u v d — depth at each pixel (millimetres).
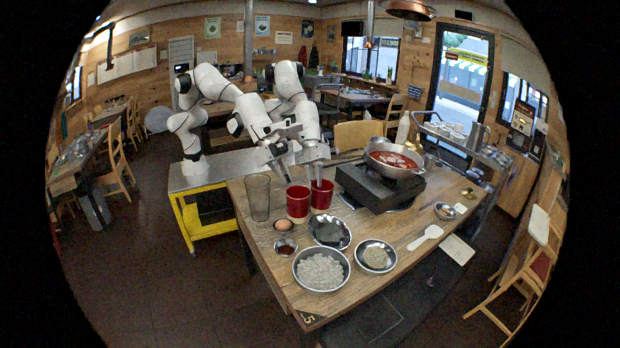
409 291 811
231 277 1307
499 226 1739
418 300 765
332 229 734
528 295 767
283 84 937
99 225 1377
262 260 660
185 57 3308
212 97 813
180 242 1504
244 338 955
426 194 961
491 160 1047
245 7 1890
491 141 2217
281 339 975
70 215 1408
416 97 3088
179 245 1476
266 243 684
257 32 4011
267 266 616
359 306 748
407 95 3087
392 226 773
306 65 4937
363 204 861
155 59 3196
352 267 615
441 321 1007
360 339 637
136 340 724
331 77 2622
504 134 2012
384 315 706
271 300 1193
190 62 3408
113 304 868
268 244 681
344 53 4364
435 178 1098
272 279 607
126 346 634
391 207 844
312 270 557
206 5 3165
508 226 1722
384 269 597
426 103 3028
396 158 952
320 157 782
